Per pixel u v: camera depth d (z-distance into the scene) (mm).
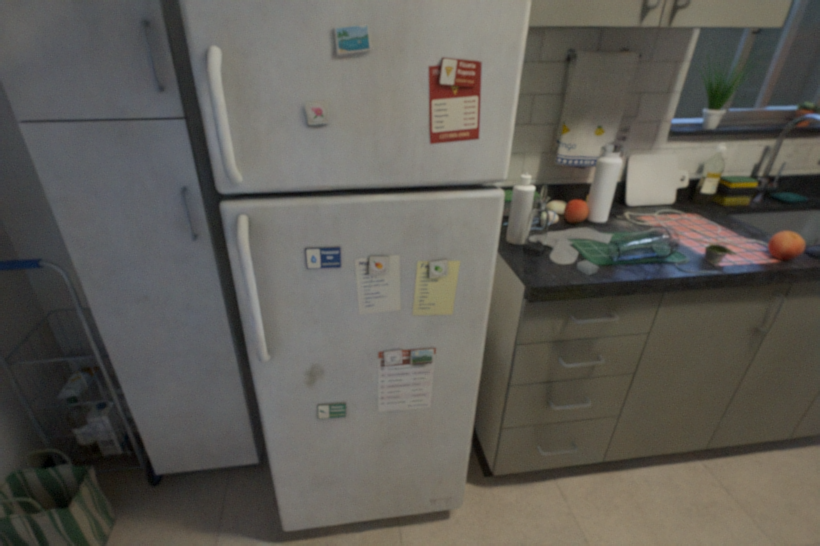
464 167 908
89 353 1771
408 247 980
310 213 911
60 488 1464
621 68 1439
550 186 1668
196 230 1161
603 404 1474
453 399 1232
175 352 1336
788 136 1730
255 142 828
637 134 1634
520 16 786
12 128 1350
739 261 1301
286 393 1137
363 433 1249
